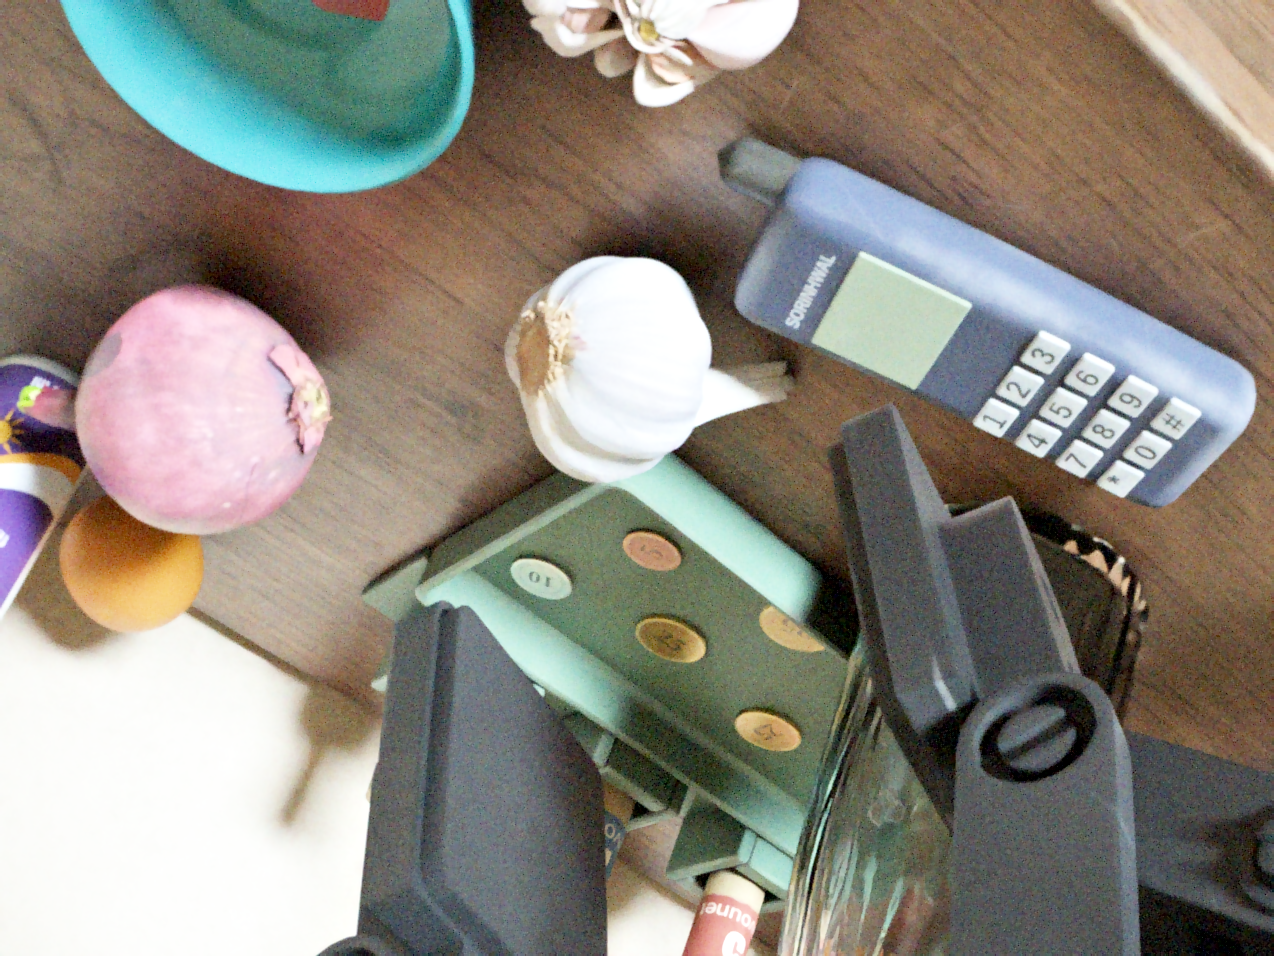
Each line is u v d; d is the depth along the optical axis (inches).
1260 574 17.22
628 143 14.29
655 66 11.96
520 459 19.25
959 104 12.89
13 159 16.40
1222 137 12.37
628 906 29.86
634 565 20.35
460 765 5.80
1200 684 19.37
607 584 20.92
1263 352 14.37
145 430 16.31
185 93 13.98
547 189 15.09
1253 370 14.61
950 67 12.56
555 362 14.80
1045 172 13.28
